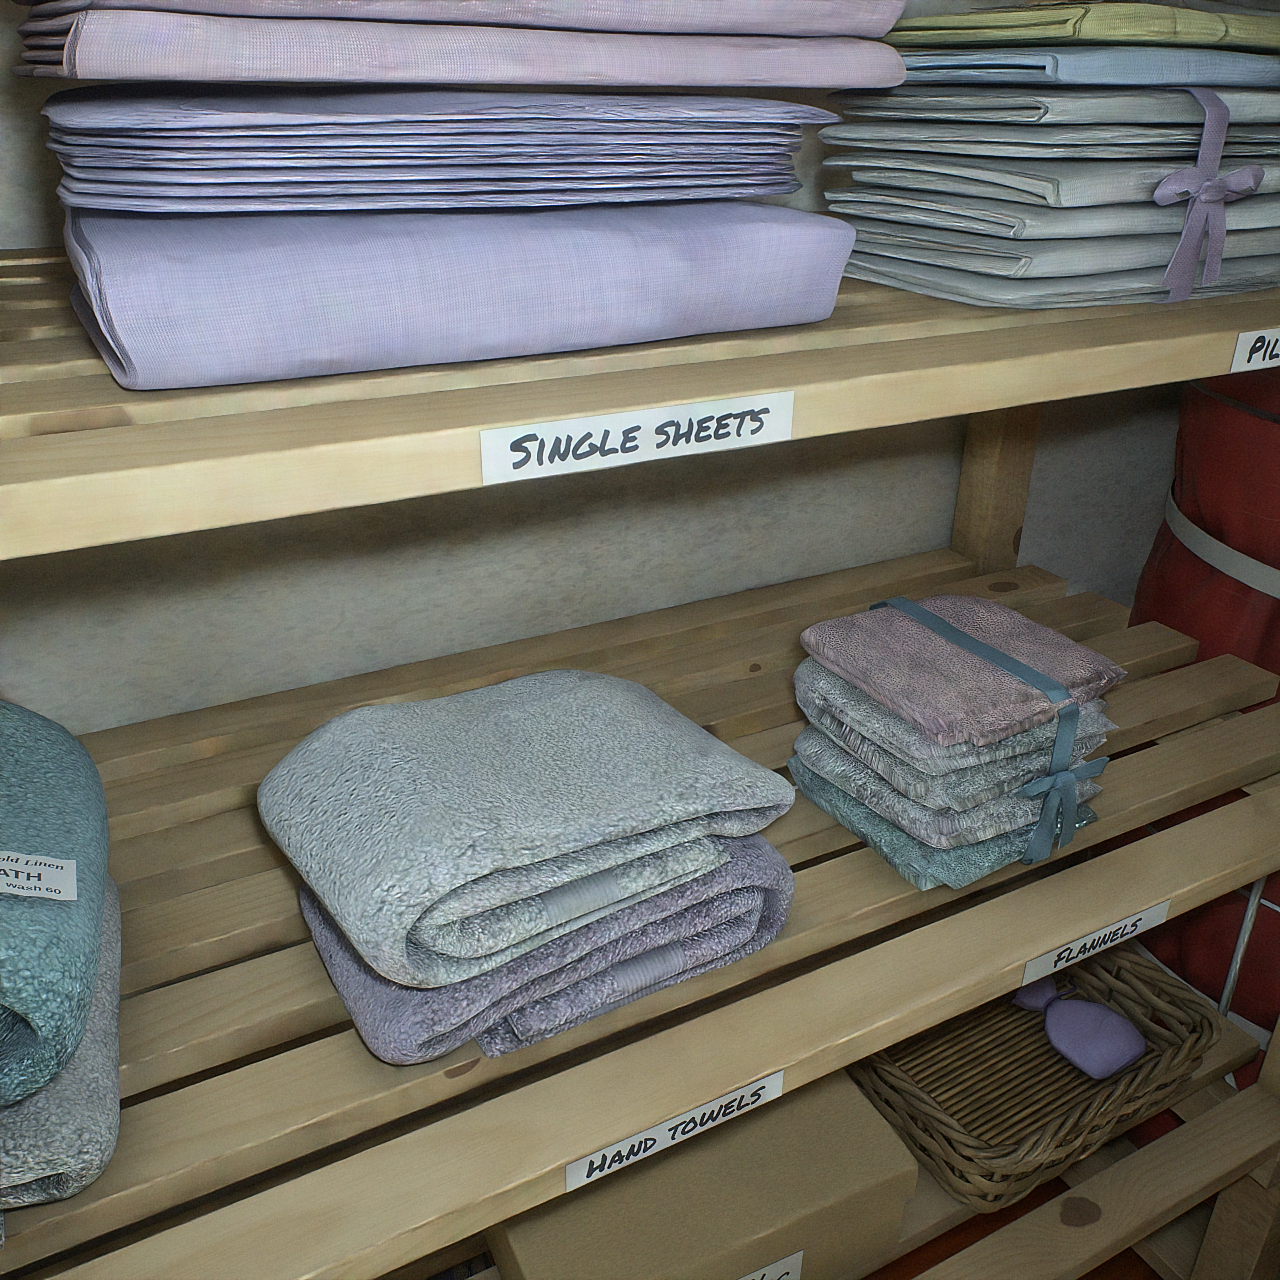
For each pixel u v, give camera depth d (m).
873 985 0.547
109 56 0.287
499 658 0.852
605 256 0.376
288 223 0.358
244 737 0.756
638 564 0.923
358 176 0.349
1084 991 0.954
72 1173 0.413
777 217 0.407
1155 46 0.458
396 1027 0.477
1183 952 1.041
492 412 0.327
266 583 0.780
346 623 0.820
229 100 0.372
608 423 0.333
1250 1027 1.007
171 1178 0.449
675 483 0.909
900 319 0.465
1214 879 0.626
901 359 0.397
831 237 0.417
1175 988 0.879
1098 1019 0.891
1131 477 1.179
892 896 0.607
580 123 0.369
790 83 0.385
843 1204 0.692
